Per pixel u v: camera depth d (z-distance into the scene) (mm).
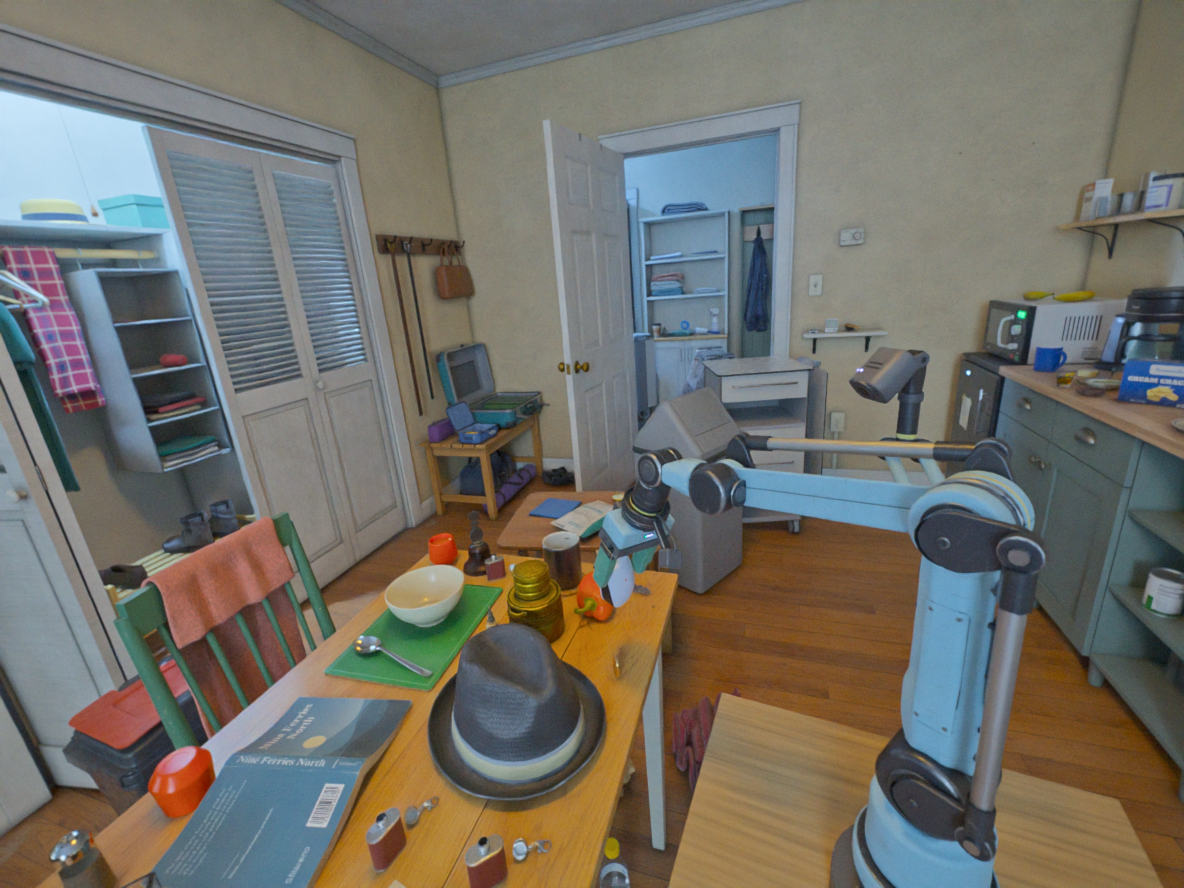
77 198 2187
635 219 4745
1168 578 1367
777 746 742
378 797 657
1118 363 1777
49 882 590
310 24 2366
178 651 984
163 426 2388
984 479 393
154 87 1752
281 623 1251
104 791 1200
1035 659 1747
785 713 795
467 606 1029
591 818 609
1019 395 2043
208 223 1978
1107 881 554
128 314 2244
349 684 855
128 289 2242
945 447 439
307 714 786
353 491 2719
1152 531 1366
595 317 2815
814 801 662
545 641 736
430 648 916
